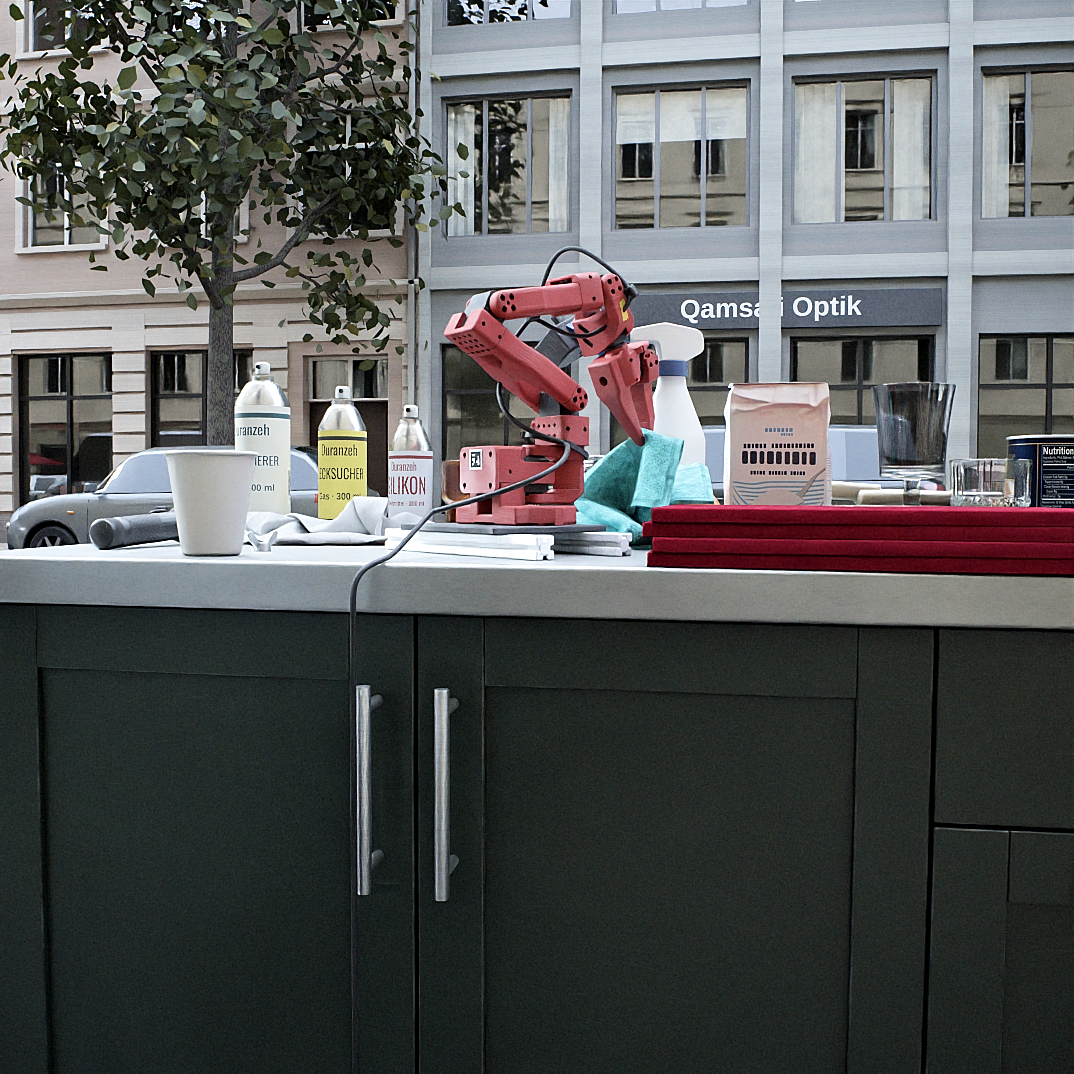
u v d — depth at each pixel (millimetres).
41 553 906
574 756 815
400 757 832
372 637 833
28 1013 901
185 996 881
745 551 761
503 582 792
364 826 796
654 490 1027
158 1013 886
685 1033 808
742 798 794
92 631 876
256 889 866
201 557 864
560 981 824
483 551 887
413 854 834
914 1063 771
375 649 833
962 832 760
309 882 858
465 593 798
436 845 787
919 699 762
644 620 799
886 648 764
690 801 801
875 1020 775
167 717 874
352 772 789
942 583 737
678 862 804
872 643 766
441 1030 835
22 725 891
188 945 879
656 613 773
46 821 898
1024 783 751
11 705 892
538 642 810
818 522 753
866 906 773
